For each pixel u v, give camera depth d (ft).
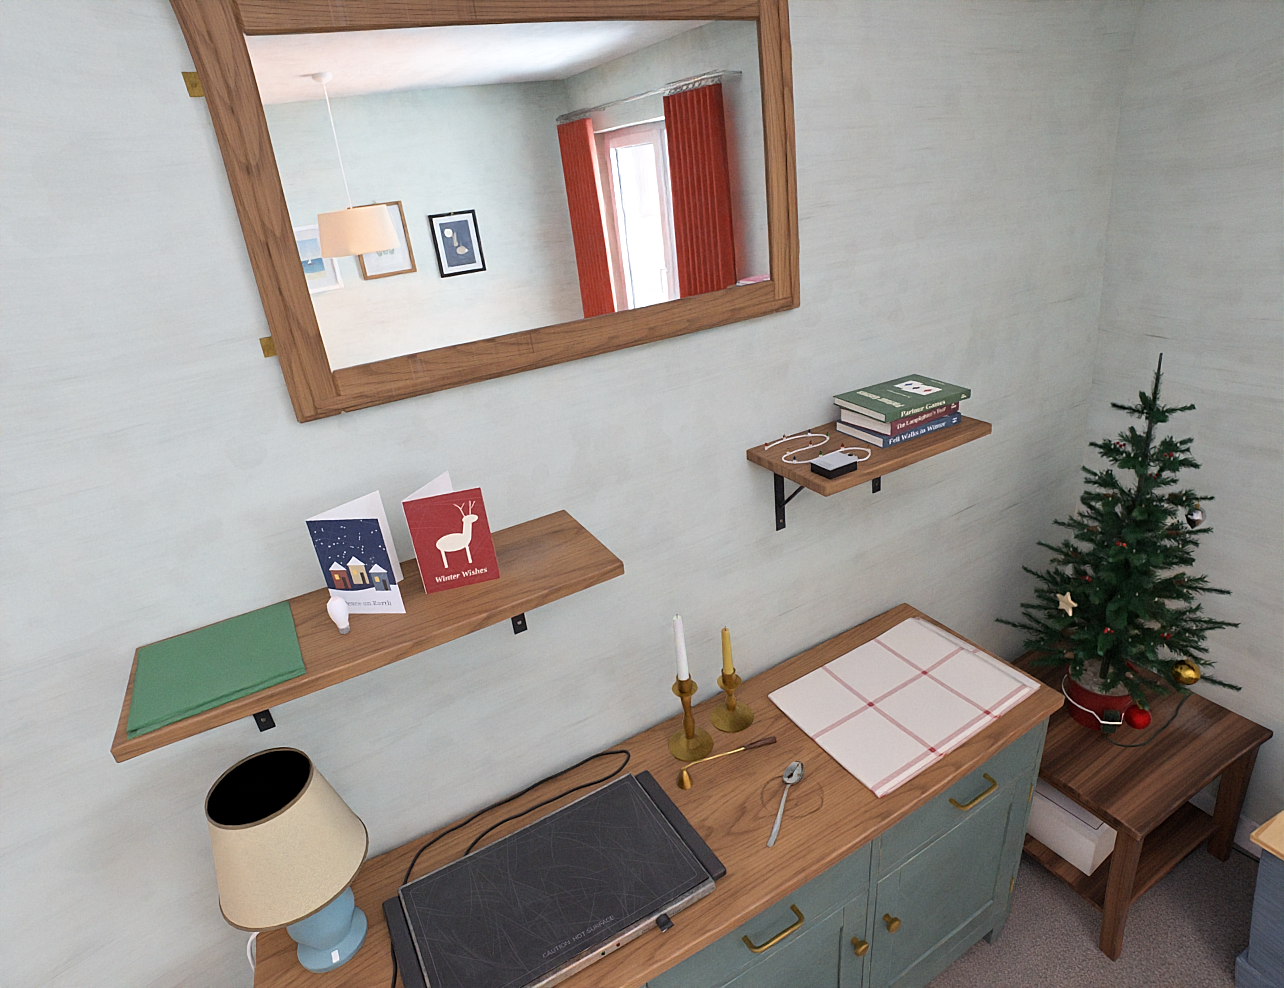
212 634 3.182
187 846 3.551
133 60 2.574
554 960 3.255
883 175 4.459
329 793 3.270
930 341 5.120
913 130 4.471
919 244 4.786
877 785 4.109
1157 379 4.792
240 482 3.189
